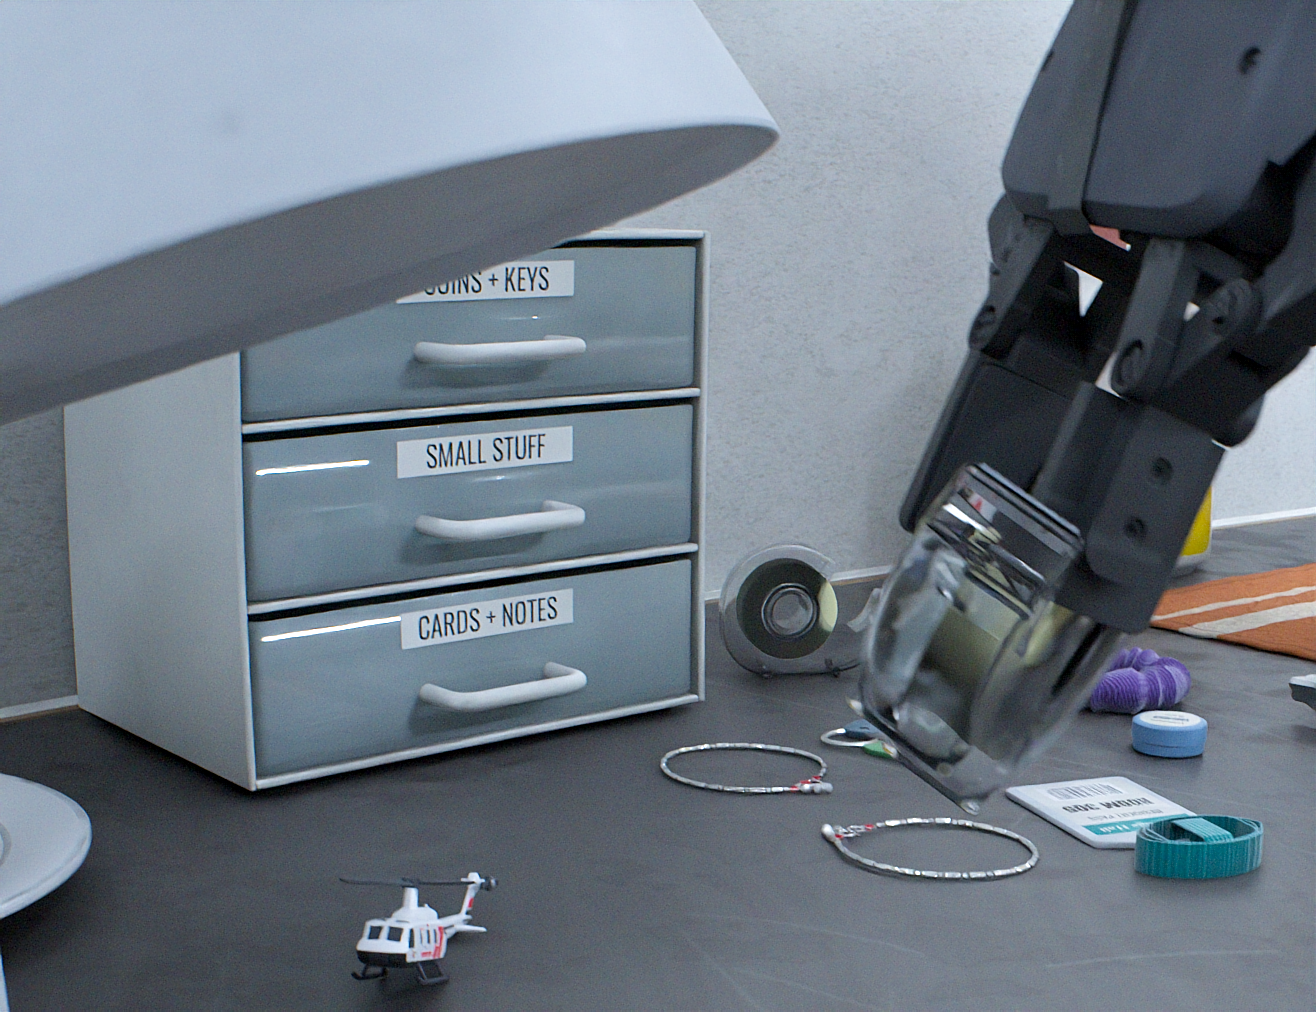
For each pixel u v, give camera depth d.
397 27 0.261
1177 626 1.361
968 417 0.426
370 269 0.404
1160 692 1.137
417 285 0.429
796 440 1.450
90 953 0.713
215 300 0.364
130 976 0.696
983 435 0.428
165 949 0.723
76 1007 0.665
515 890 0.811
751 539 1.438
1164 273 0.378
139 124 0.244
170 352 0.416
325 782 0.939
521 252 0.424
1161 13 0.388
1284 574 1.570
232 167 0.246
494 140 0.265
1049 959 0.773
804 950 0.767
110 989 0.683
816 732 1.070
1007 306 0.426
